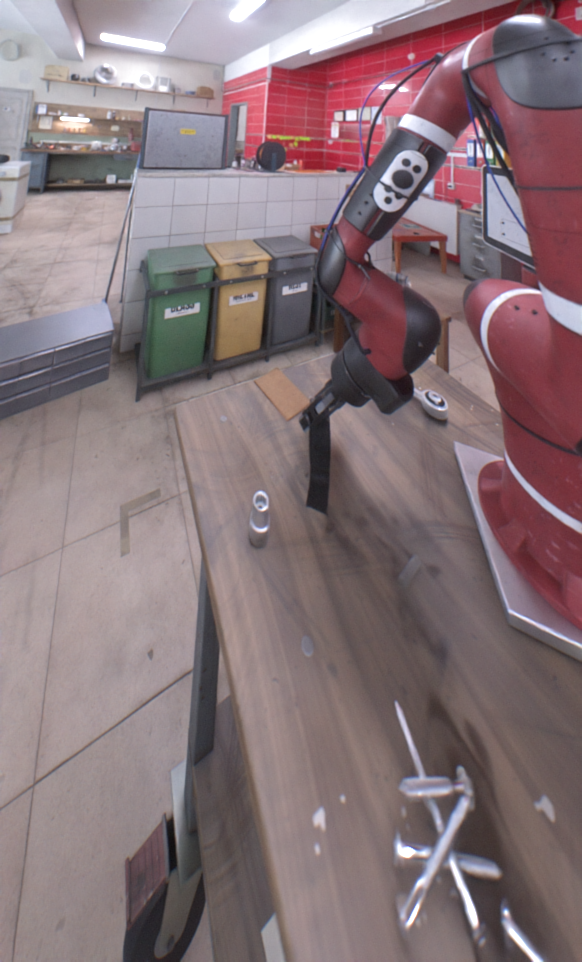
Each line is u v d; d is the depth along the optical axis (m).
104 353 1.681
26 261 3.012
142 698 0.753
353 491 0.510
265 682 0.327
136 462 1.280
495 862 0.251
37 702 0.739
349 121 5.685
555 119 0.303
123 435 1.388
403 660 0.347
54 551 1.002
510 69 0.330
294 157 5.928
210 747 0.553
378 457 0.568
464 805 0.258
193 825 0.533
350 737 0.300
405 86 4.676
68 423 1.426
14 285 2.568
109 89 6.899
